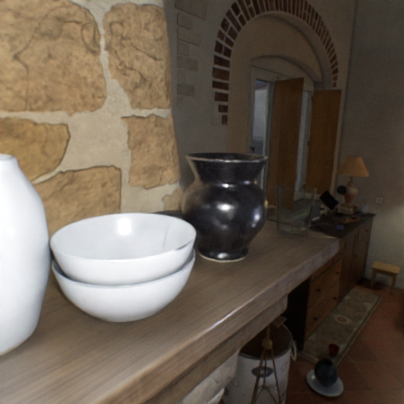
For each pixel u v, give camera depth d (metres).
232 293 0.385
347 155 4.140
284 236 0.594
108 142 0.601
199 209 0.441
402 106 3.656
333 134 3.637
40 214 0.283
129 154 0.628
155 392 0.273
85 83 0.569
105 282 0.276
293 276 0.459
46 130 0.513
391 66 3.671
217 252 0.473
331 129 3.639
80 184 0.540
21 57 0.490
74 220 0.528
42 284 0.289
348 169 3.740
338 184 4.271
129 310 0.287
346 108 4.064
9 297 0.255
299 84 2.810
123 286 0.273
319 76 3.661
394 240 3.914
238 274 0.435
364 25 3.793
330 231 3.179
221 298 0.373
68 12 0.550
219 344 0.339
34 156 0.497
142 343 0.293
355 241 3.472
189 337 0.303
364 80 3.879
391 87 3.701
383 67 3.725
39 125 0.505
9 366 0.261
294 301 2.723
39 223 0.280
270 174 3.197
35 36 0.503
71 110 0.547
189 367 0.304
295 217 3.506
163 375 0.277
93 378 0.251
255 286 0.404
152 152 0.661
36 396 0.233
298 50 3.197
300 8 2.854
